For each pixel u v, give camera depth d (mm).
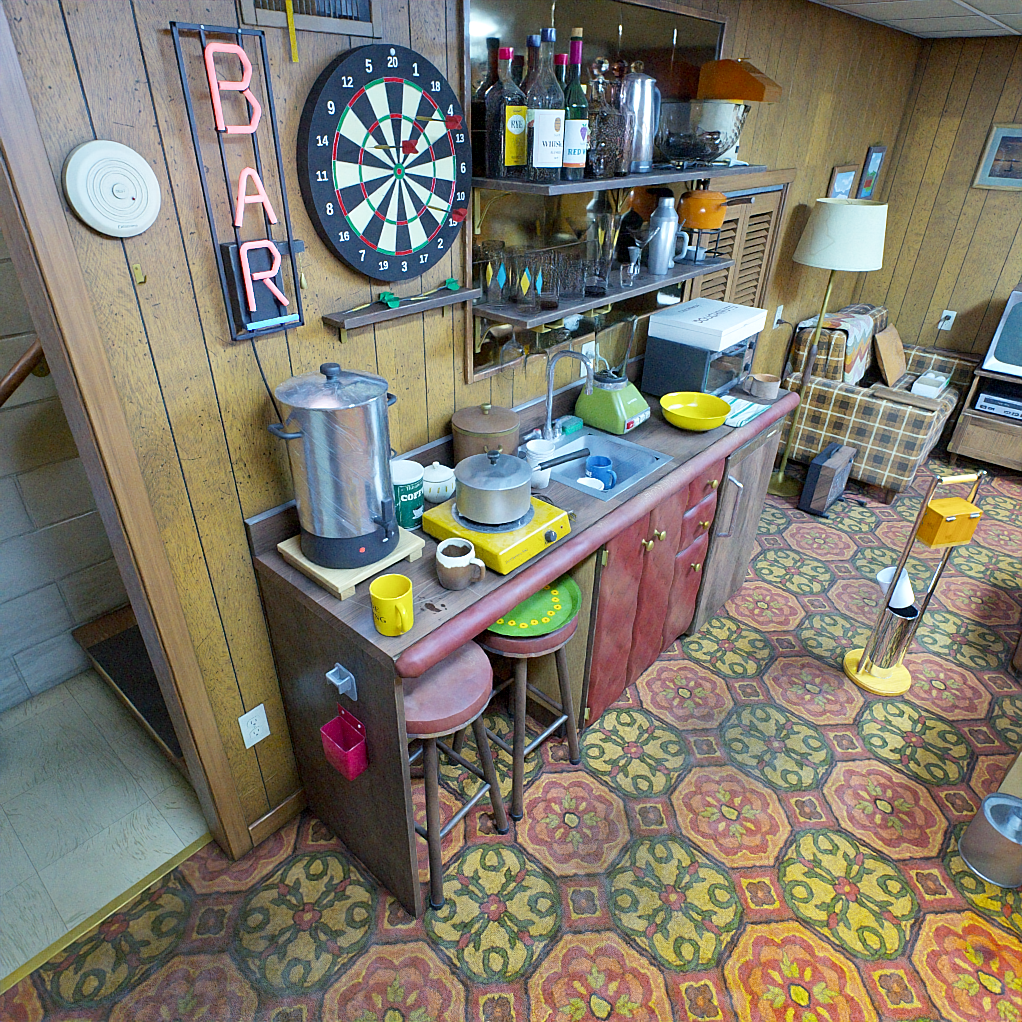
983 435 3817
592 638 1956
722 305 2468
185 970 1624
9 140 959
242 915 1737
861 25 3027
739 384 2580
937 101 3774
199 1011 1552
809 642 2684
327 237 1366
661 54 2012
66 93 997
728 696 2426
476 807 2019
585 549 1606
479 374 1893
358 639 1331
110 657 2252
